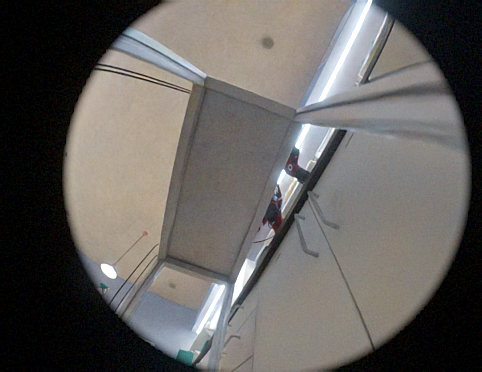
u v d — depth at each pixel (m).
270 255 0.755
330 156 0.621
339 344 0.249
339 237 0.392
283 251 0.661
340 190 0.473
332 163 0.590
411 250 0.222
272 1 2.257
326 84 2.119
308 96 2.233
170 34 2.396
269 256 0.756
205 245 0.816
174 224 0.784
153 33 2.378
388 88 0.124
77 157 3.000
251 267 2.807
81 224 3.501
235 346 0.651
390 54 0.444
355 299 0.272
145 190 3.192
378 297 0.235
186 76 0.445
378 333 0.200
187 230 0.792
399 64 0.385
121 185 3.169
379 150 0.384
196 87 0.575
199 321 3.539
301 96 2.680
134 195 3.228
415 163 0.276
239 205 0.750
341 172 0.509
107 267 2.504
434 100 0.078
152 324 3.392
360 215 0.358
